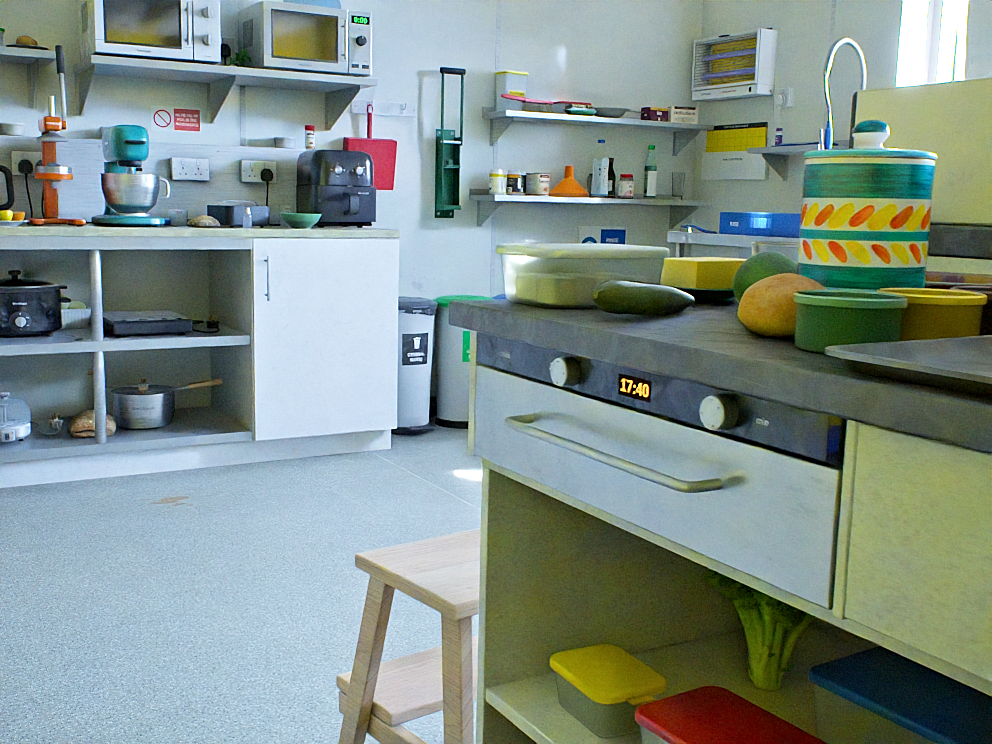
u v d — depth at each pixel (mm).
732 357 857
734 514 892
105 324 3999
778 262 1155
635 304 1101
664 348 929
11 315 3793
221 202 4412
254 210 4101
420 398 4748
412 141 4901
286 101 4587
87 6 3922
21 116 4092
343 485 3871
